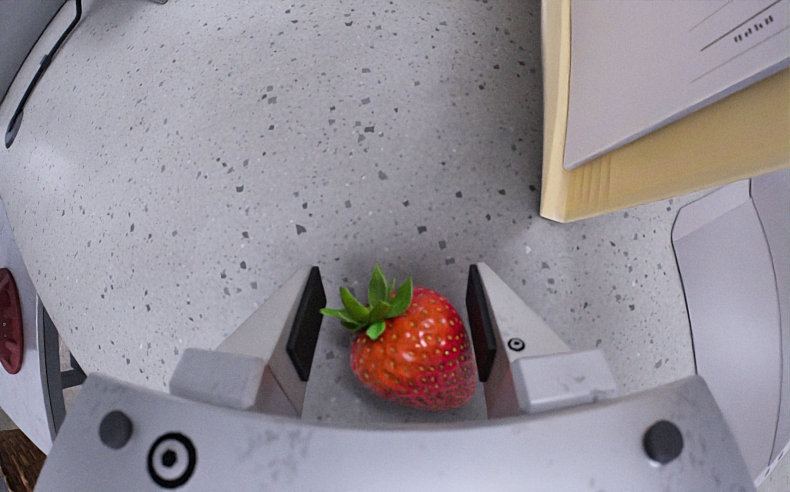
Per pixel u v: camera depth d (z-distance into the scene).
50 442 0.230
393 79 0.121
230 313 0.108
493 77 0.122
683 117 0.061
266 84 0.121
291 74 0.122
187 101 0.120
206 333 0.106
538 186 0.116
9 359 0.234
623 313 0.109
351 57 0.123
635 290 0.111
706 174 0.052
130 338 0.104
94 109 0.121
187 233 0.112
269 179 0.115
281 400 0.059
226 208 0.113
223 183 0.115
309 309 0.081
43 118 0.121
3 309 0.232
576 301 0.110
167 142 0.117
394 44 0.124
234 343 0.061
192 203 0.113
